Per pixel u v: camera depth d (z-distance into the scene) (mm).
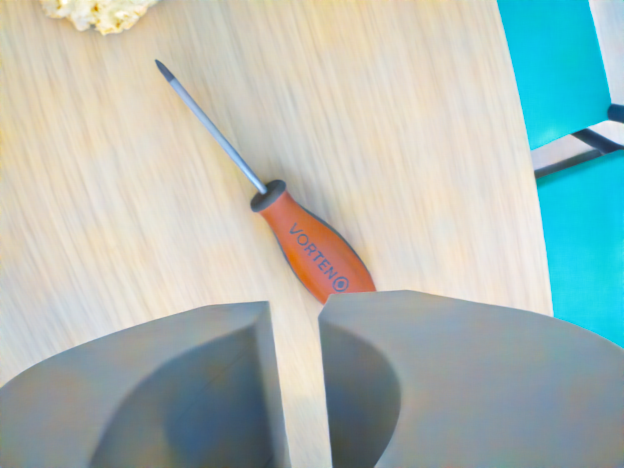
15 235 243
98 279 258
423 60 267
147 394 57
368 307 86
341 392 76
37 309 254
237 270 272
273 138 260
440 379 51
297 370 293
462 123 279
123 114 242
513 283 310
